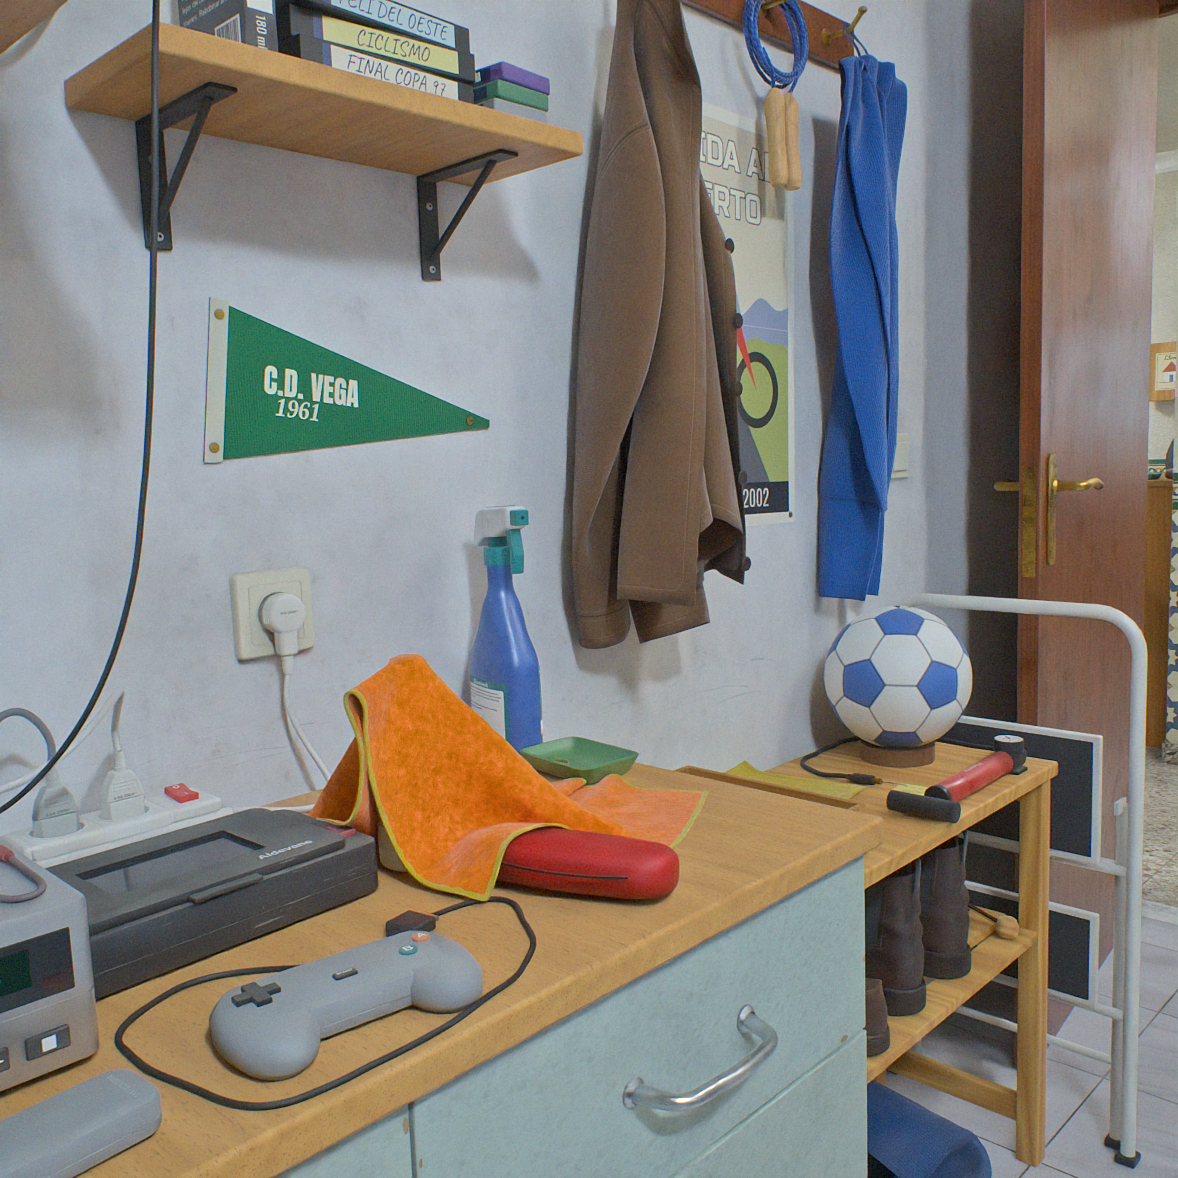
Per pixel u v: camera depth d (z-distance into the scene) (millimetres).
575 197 1331
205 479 1012
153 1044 617
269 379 1049
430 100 962
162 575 987
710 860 865
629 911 774
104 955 666
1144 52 2266
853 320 1624
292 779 1095
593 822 878
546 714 1345
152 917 690
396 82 955
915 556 2000
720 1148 822
